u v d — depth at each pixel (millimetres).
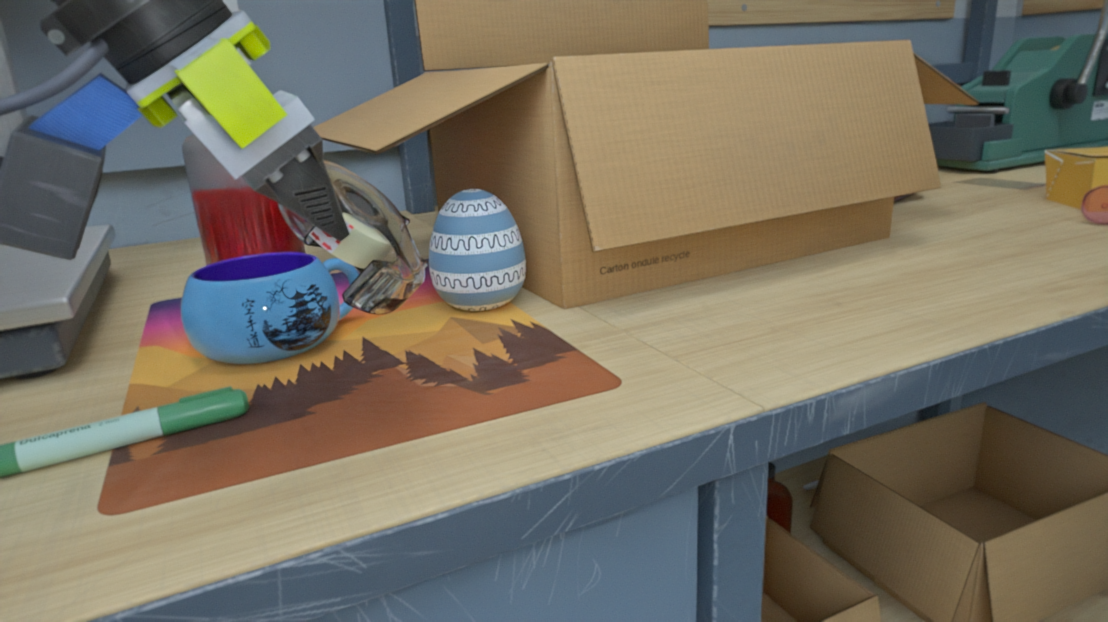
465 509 331
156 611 281
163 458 386
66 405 463
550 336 532
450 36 790
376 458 375
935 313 536
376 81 1003
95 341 583
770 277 649
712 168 583
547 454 369
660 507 446
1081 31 1473
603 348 506
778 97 620
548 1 836
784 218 683
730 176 590
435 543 329
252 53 322
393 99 691
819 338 501
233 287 480
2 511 347
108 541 318
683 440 380
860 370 446
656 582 462
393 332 560
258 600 298
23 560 308
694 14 931
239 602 295
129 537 320
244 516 331
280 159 292
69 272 550
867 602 979
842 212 719
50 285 514
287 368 501
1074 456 1276
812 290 606
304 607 308
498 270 565
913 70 697
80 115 302
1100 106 1219
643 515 442
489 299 573
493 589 406
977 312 533
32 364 495
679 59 579
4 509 348
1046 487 1334
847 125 653
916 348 475
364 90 999
